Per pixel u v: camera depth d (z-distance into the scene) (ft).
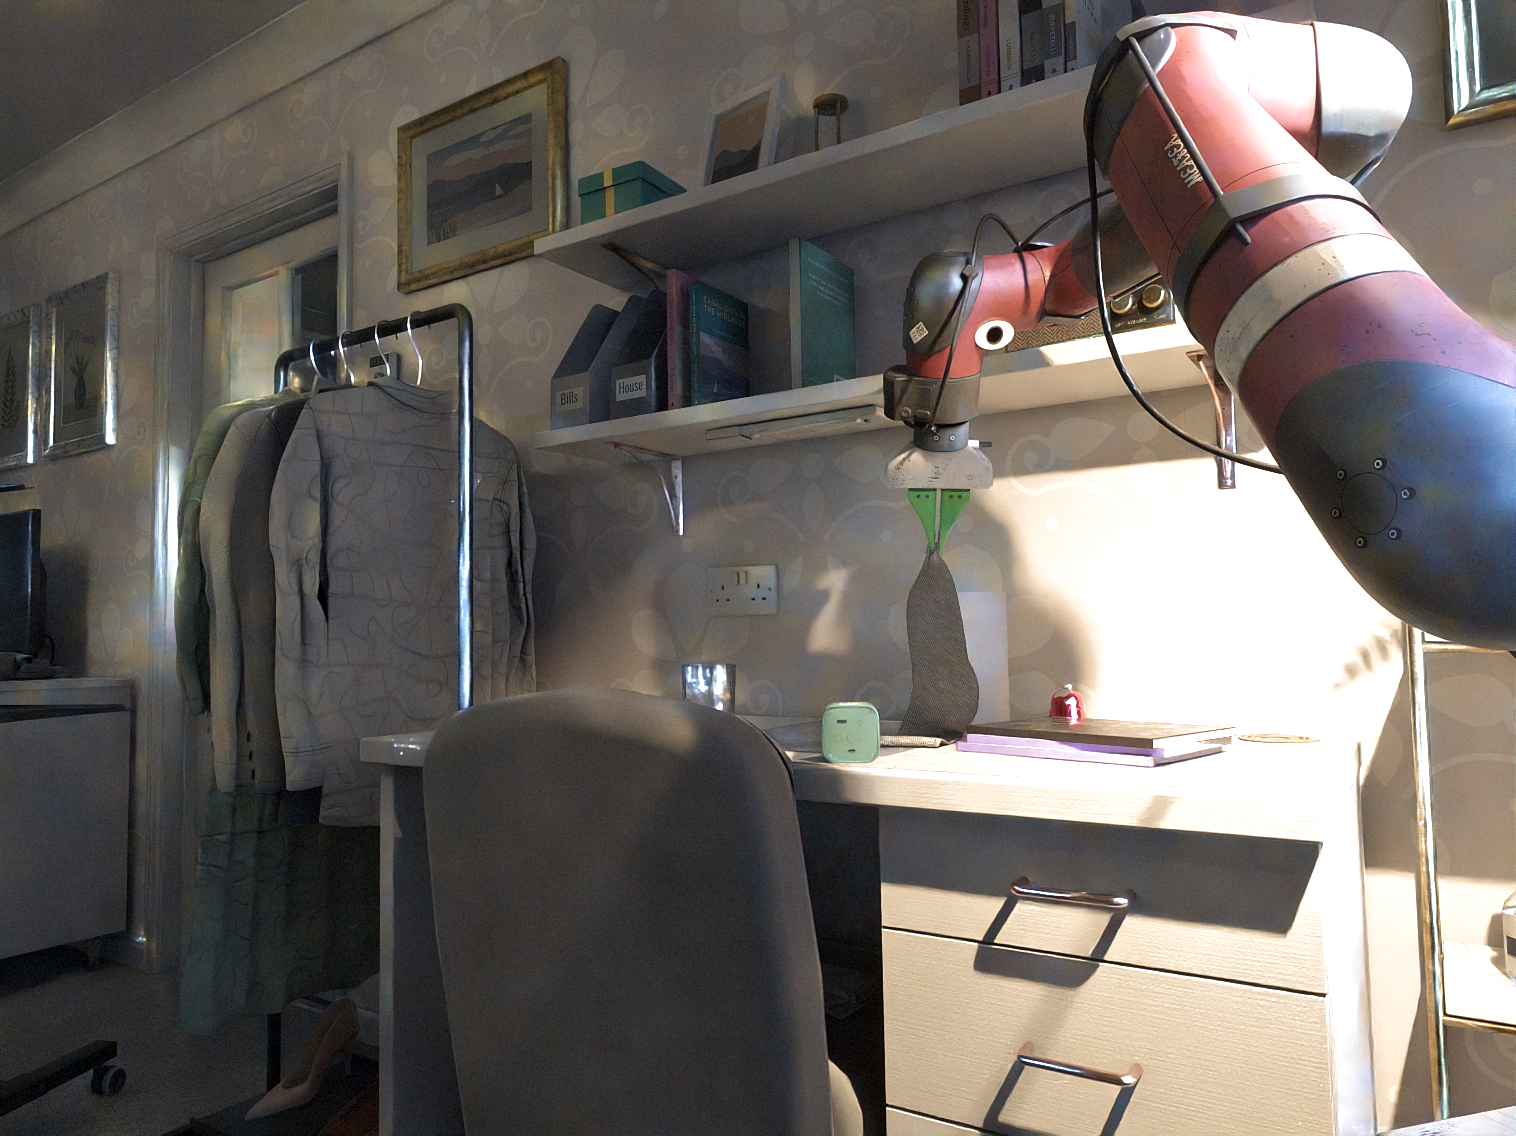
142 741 9.439
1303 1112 2.707
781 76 5.421
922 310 3.584
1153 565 4.619
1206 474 4.512
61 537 10.493
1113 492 4.729
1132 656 4.653
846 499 5.496
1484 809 3.919
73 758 9.032
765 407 4.937
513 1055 3.774
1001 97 4.342
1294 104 2.313
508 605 6.350
